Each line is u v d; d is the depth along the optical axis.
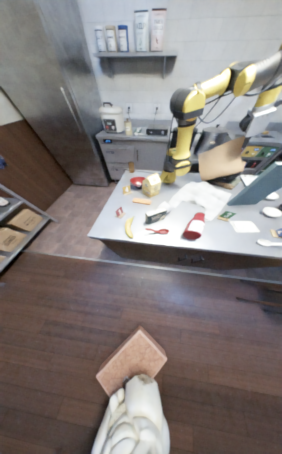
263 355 0.843
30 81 0.973
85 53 1.084
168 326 0.941
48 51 0.824
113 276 1.177
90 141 1.385
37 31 0.758
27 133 1.352
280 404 0.717
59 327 0.938
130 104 1.429
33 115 1.198
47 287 1.116
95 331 0.923
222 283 1.136
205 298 1.060
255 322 0.956
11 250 1.174
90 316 0.981
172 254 0.695
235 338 0.898
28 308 1.015
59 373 0.793
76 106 1.096
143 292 1.090
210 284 1.131
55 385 0.762
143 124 1.599
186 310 1.006
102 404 0.718
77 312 0.998
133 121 1.581
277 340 0.891
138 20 0.919
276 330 0.926
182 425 0.675
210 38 0.989
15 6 0.691
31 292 1.091
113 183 2.197
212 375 0.787
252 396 0.735
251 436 0.654
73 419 0.687
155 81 1.243
